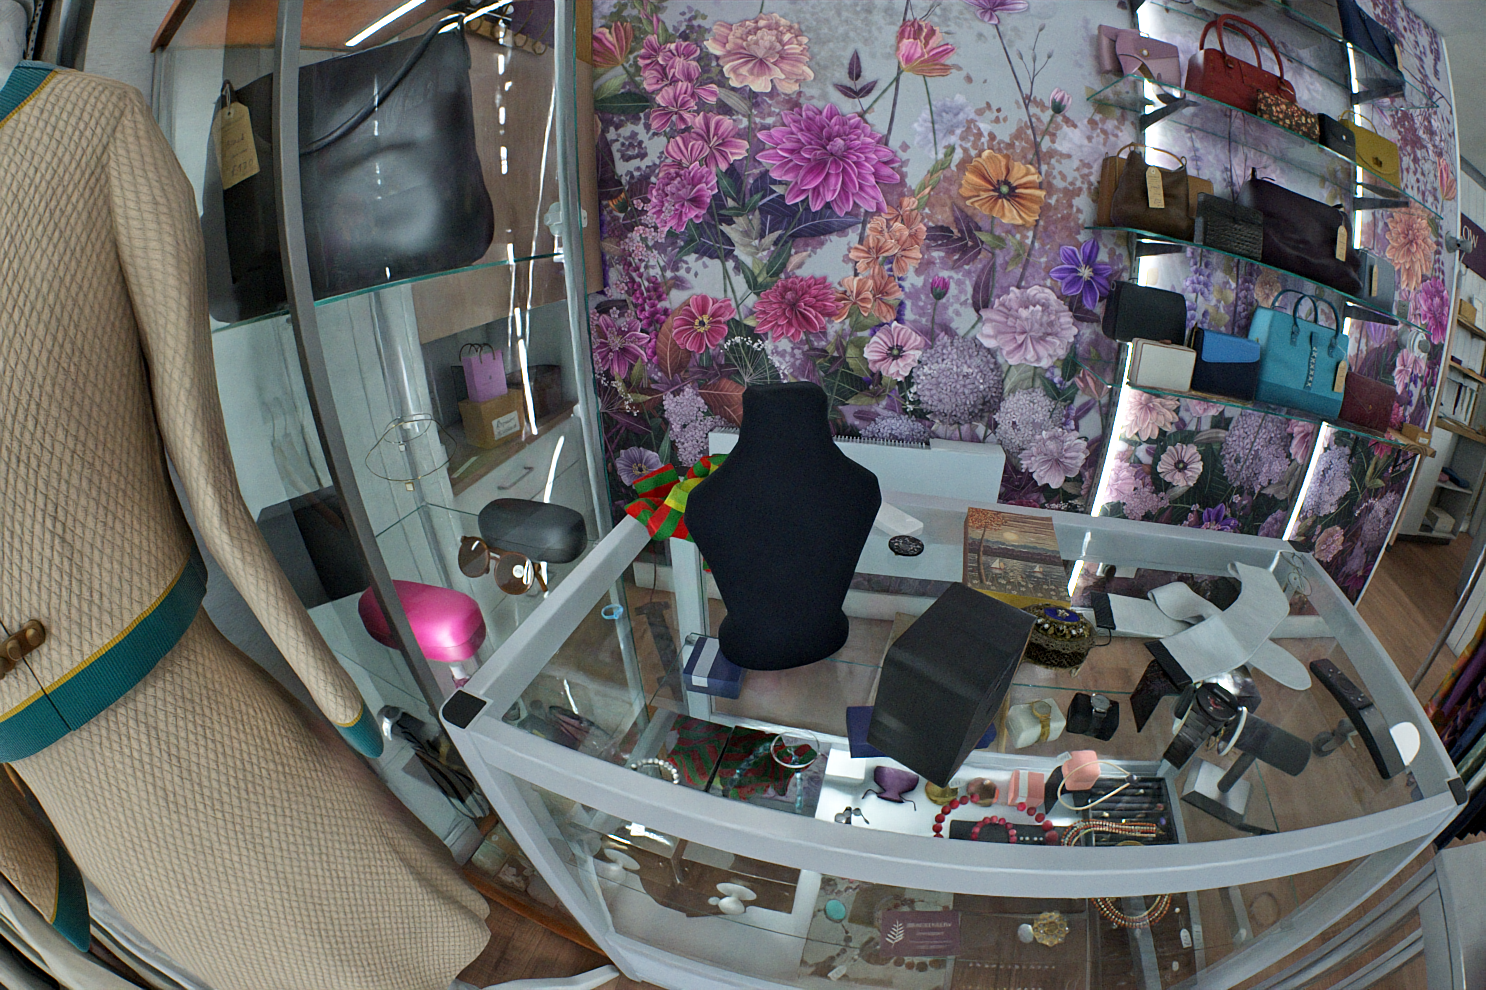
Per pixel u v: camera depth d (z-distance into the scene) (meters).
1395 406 0.902
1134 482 1.361
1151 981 0.396
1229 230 0.775
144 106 0.131
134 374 0.177
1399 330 0.802
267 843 0.242
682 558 0.824
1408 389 0.853
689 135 1.270
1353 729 0.779
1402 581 1.418
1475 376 1.116
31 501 0.104
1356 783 0.726
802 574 0.393
